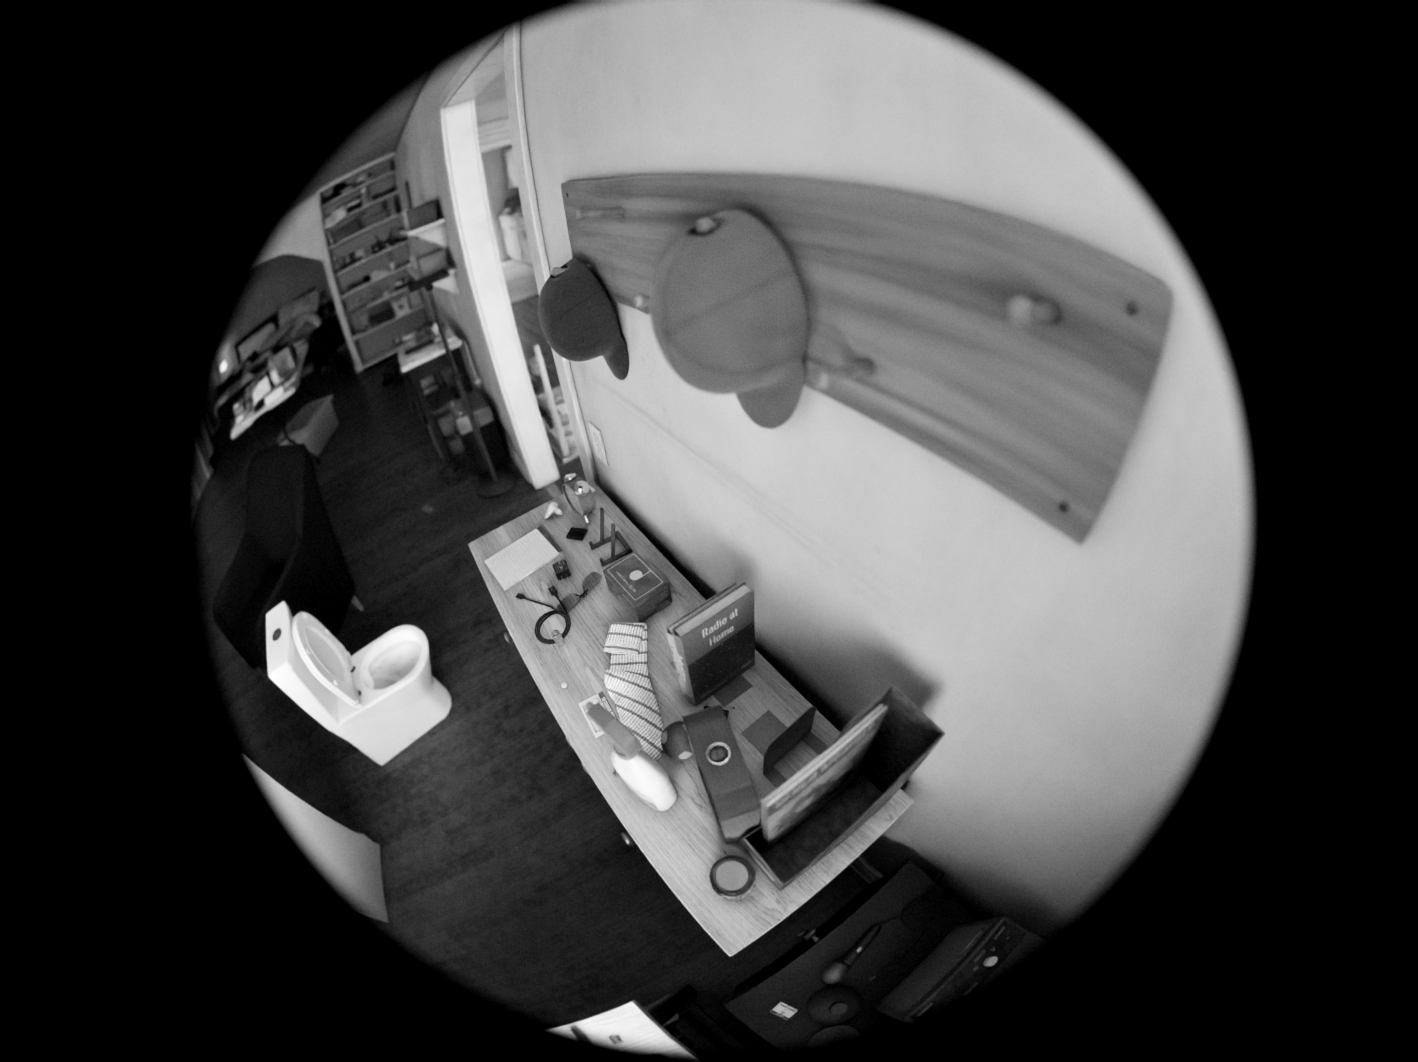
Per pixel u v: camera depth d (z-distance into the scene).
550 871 1.233
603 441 1.264
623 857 1.283
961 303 0.328
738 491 0.798
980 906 0.737
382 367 4.513
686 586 1.107
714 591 1.101
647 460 1.065
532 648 0.996
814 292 0.446
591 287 0.769
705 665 0.823
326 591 1.679
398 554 2.317
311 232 3.210
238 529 2.612
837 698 0.849
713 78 0.393
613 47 0.461
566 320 0.780
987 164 0.257
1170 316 0.193
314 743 1.465
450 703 1.679
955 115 0.248
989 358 0.332
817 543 0.681
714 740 0.602
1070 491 0.320
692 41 0.372
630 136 0.557
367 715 1.332
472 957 0.943
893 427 0.450
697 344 0.444
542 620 1.047
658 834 0.711
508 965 0.950
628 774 0.667
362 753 1.477
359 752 1.477
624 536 1.236
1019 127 0.214
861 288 0.399
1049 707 0.438
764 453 0.686
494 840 1.296
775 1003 0.619
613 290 0.784
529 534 1.250
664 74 0.437
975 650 0.508
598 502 1.339
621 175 0.624
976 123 0.240
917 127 0.280
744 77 0.366
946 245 0.311
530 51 0.608
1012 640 0.454
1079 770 0.420
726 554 0.952
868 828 0.694
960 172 0.279
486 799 1.405
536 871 1.229
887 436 0.485
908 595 0.569
